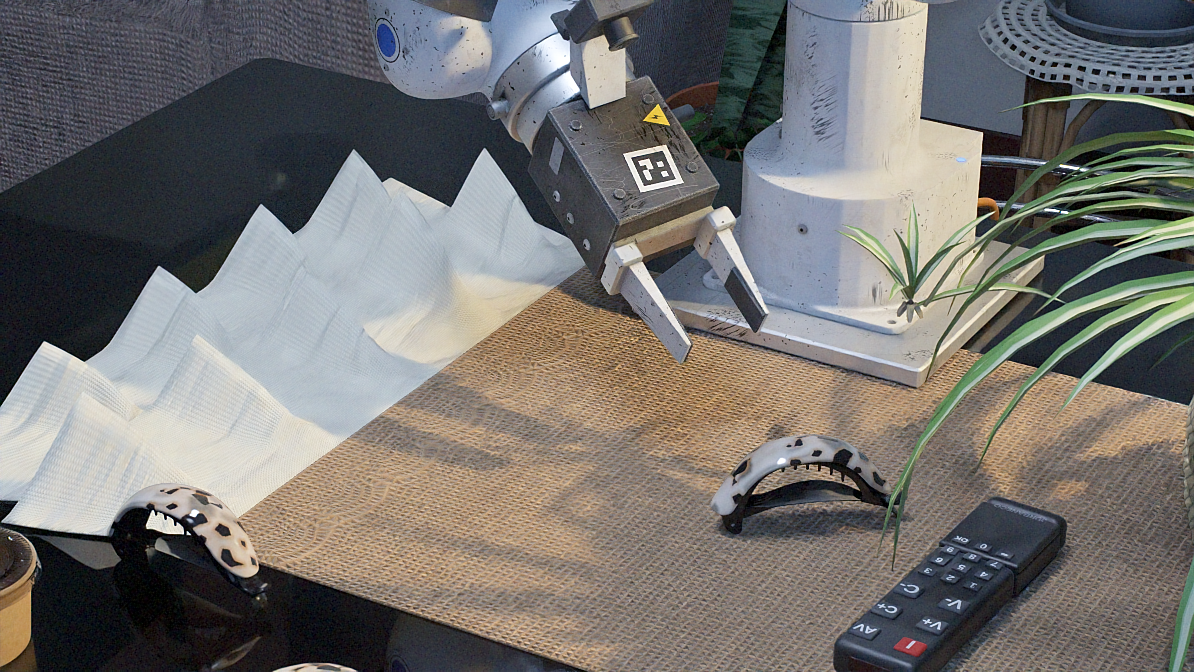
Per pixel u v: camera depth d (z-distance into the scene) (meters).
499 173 1.740
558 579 1.384
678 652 1.327
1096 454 1.505
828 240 1.602
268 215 1.672
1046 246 1.349
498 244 1.724
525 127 1.497
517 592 1.373
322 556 1.401
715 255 1.486
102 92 3.078
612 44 1.436
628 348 1.612
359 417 1.532
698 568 1.395
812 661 1.321
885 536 1.425
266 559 1.398
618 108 1.484
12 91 3.139
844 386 1.573
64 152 3.140
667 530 1.428
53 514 1.428
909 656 1.291
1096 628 1.350
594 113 1.479
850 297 1.616
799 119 1.608
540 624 1.347
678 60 3.458
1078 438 1.521
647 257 1.501
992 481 1.478
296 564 1.394
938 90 3.649
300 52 2.932
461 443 1.508
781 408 1.548
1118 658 1.326
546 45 1.487
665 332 1.452
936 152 1.652
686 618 1.353
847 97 1.586
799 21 1.586
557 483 1.470
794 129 1.615
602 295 1.674
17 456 1.488
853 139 1.596
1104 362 1.193
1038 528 1.396
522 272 1.698
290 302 1.596
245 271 1.672
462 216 1.746
